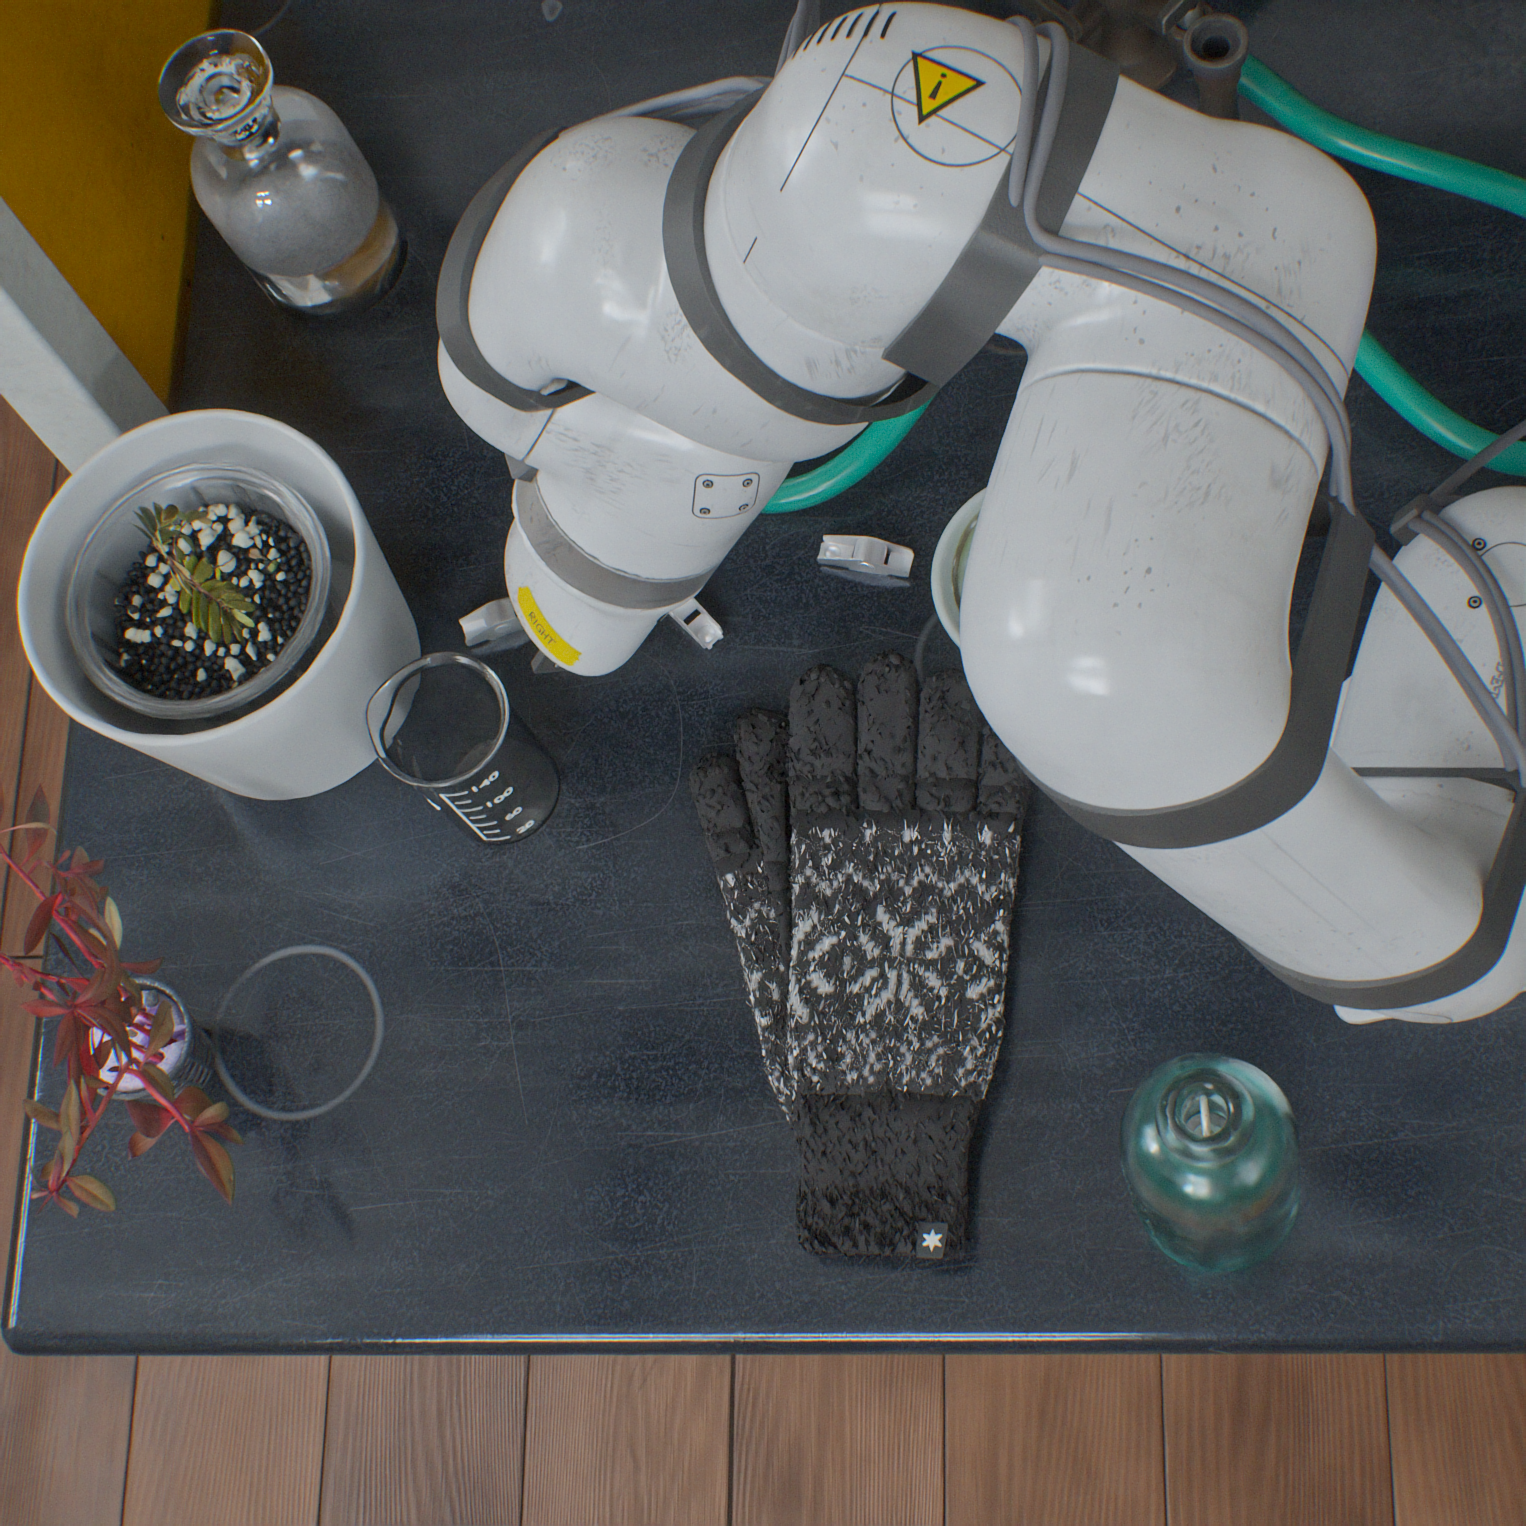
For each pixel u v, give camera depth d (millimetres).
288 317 1229
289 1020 1111
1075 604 613
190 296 1263
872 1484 1790
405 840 1128
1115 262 616
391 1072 1094
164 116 1241
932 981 1035
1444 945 724
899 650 1115
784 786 1079
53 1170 956
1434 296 1123
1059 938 1060
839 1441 1804
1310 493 643
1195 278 617
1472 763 762
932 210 625
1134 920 1057
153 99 1229
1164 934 1052
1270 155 643
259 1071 1106
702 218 694
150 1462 1890
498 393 803
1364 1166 1007
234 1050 1111
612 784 1119
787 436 756
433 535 1176
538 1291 1052
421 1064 1093
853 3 1228
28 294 1075
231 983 1121
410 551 1175
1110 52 1178
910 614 1119
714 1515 1803
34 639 1061
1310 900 690
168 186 1242
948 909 1045
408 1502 1845
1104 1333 1006
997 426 1141
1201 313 620
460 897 1115
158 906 1140
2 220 1056
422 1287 1061
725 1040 1072
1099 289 634
